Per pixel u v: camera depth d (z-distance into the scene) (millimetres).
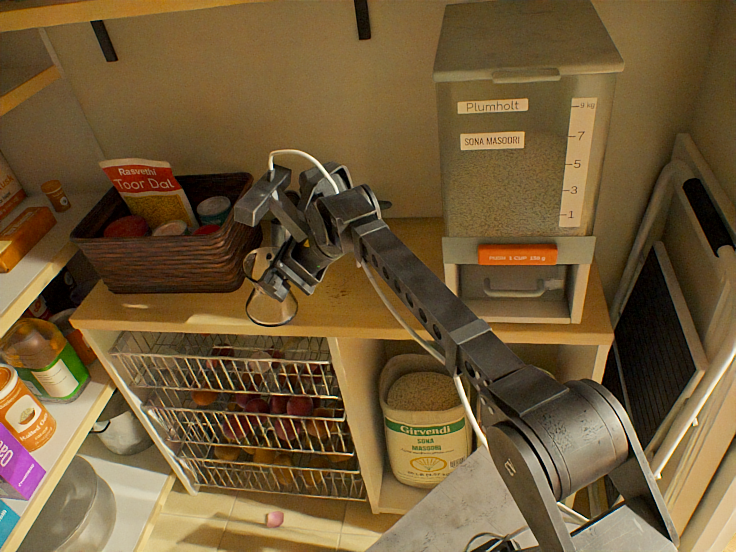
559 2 863
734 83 847
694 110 1014
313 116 1150
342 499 1565
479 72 686
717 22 907
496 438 387
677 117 1031
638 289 1157
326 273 1153
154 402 1420
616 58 658
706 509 1071
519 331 962
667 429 967
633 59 977
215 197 1224
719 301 853
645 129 1056
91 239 1074
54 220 1249
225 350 1594
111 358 1253
